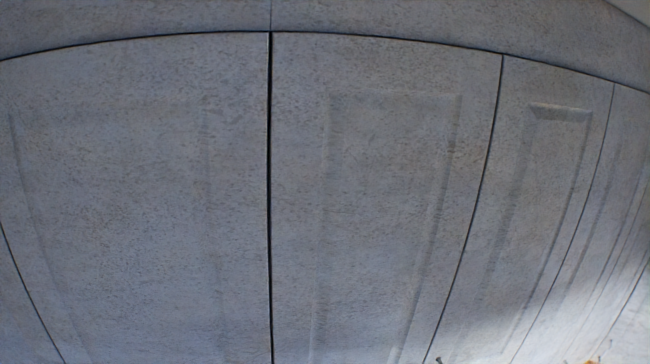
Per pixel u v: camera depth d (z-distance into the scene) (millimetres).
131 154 392
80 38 336
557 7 414
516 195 523
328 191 461
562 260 627
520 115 463
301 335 556
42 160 370
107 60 344
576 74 452
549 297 674
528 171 507
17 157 361
